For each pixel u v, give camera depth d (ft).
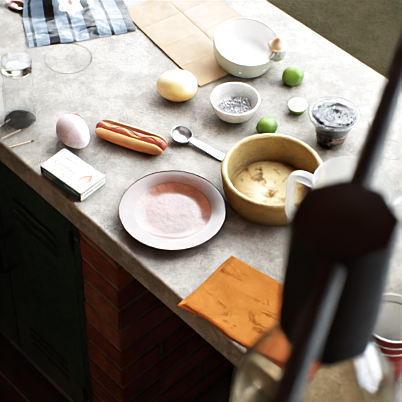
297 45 8.237
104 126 7.481
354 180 0.841
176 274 6.795
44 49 8.135
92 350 8.441
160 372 8.698
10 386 9.722
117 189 7.244
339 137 7.397
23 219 8.122
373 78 8.018
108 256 7.384
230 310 6.618
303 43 8.254
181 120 7.682
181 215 7.073
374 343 5.955
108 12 8.385
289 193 7.205
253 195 7.186
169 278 6.773
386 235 0.795
